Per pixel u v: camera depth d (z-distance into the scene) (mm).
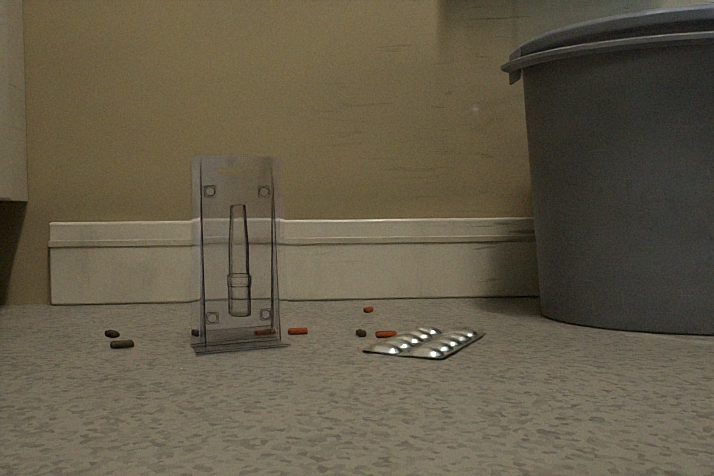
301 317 631
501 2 771
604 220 537
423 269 761
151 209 753
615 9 781
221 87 753
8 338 533
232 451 269
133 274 739
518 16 773
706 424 298
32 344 506
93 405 338
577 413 316
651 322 524
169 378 394
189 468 251
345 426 300
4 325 600
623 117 519
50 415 321
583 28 524
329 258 753
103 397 353
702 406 326
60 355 464
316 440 282
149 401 344
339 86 762
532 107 597
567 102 551
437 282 763
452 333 503
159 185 752
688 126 500
